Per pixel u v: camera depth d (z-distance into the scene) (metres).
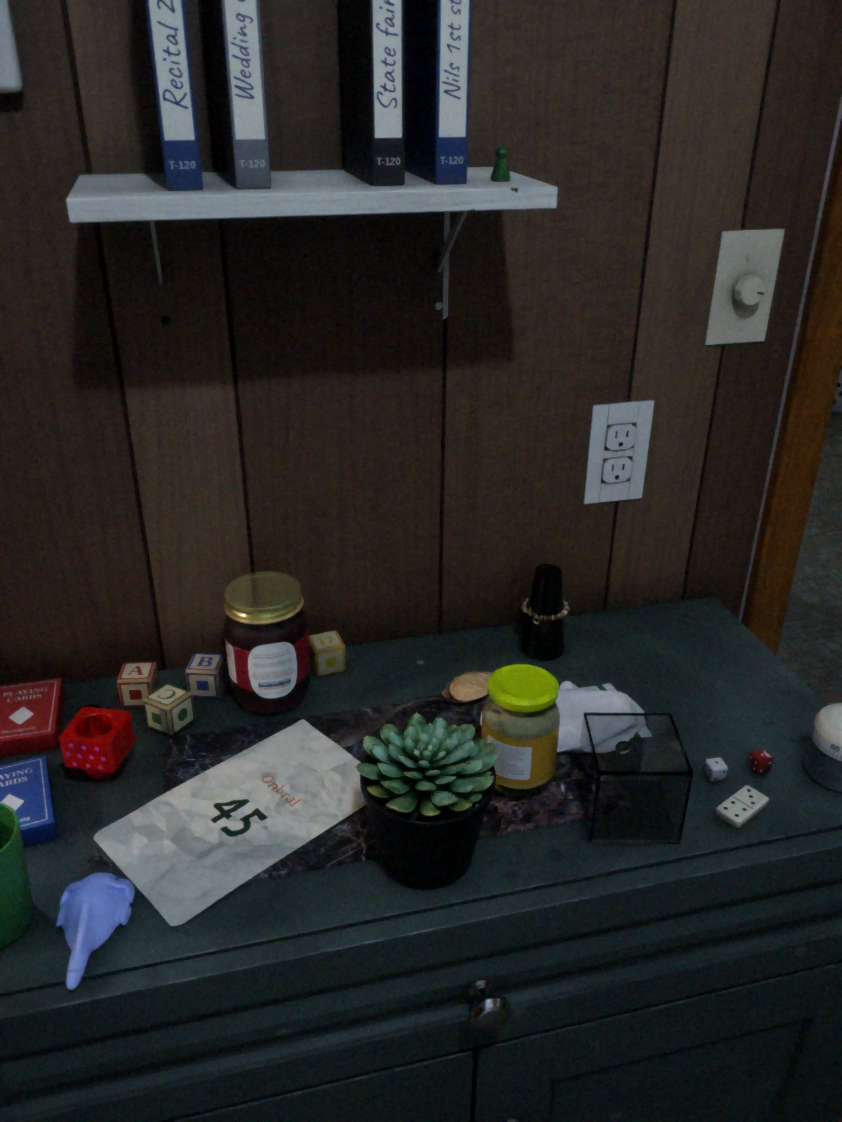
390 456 0.955
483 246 0.879
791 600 2.810
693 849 0.782
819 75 0.883
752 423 1.047
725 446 1.052
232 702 0.953
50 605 0.939
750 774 0.864
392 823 0.691
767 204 0.930
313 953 0.692
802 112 0.896
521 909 0.729
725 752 0.891
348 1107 0.789
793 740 0.907
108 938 0.699
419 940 0.714
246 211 0.676
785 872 0.789
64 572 0.926
